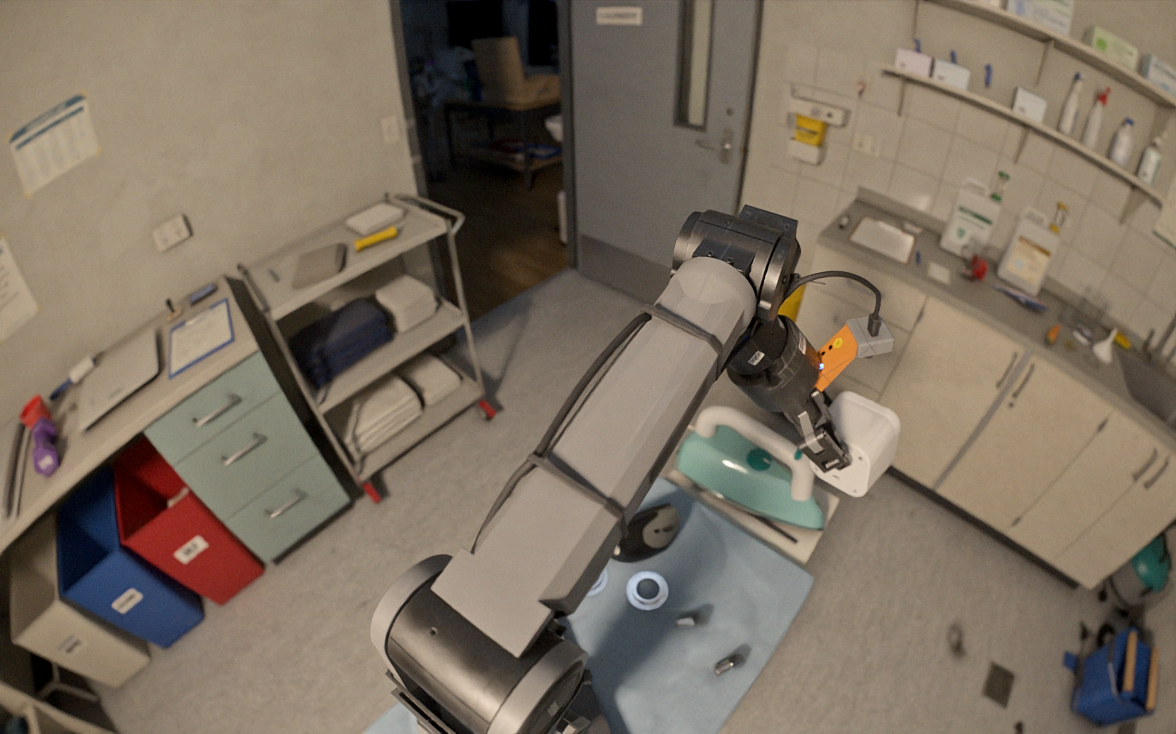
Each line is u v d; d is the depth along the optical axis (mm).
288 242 1415
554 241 3259
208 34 861
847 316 1496
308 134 1335
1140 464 799
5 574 713
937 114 1262
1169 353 859
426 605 174
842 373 1627
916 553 1466
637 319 243
